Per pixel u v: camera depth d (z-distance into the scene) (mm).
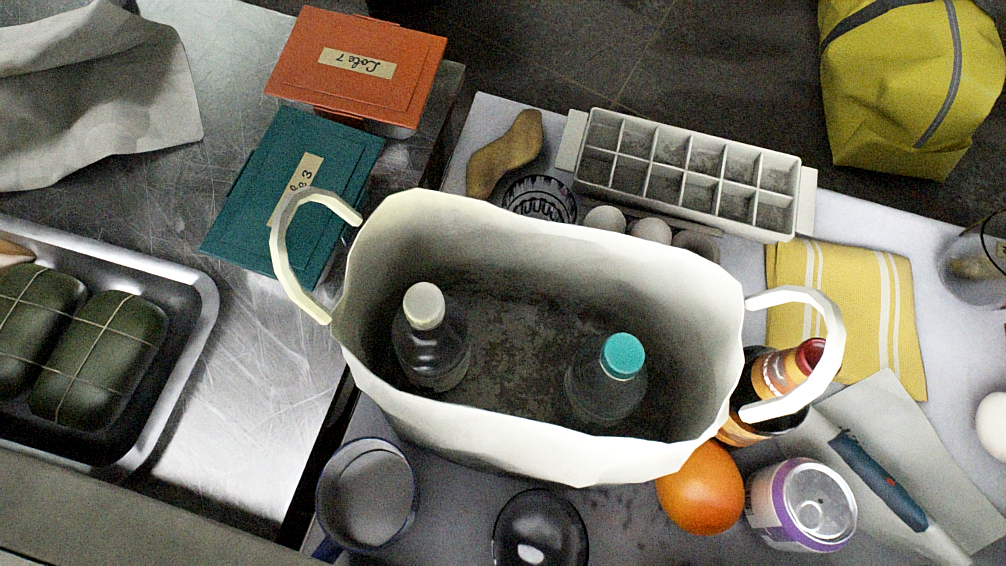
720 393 583
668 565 730
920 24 1686
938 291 850
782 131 1930
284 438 797
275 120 888
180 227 903
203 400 814
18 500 576
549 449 569
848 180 1868
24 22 1036
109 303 807
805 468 666
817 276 847
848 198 901
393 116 890
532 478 718
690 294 639
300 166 858
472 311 835
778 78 2001
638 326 797
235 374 826
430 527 742
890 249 871
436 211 630
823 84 1914
